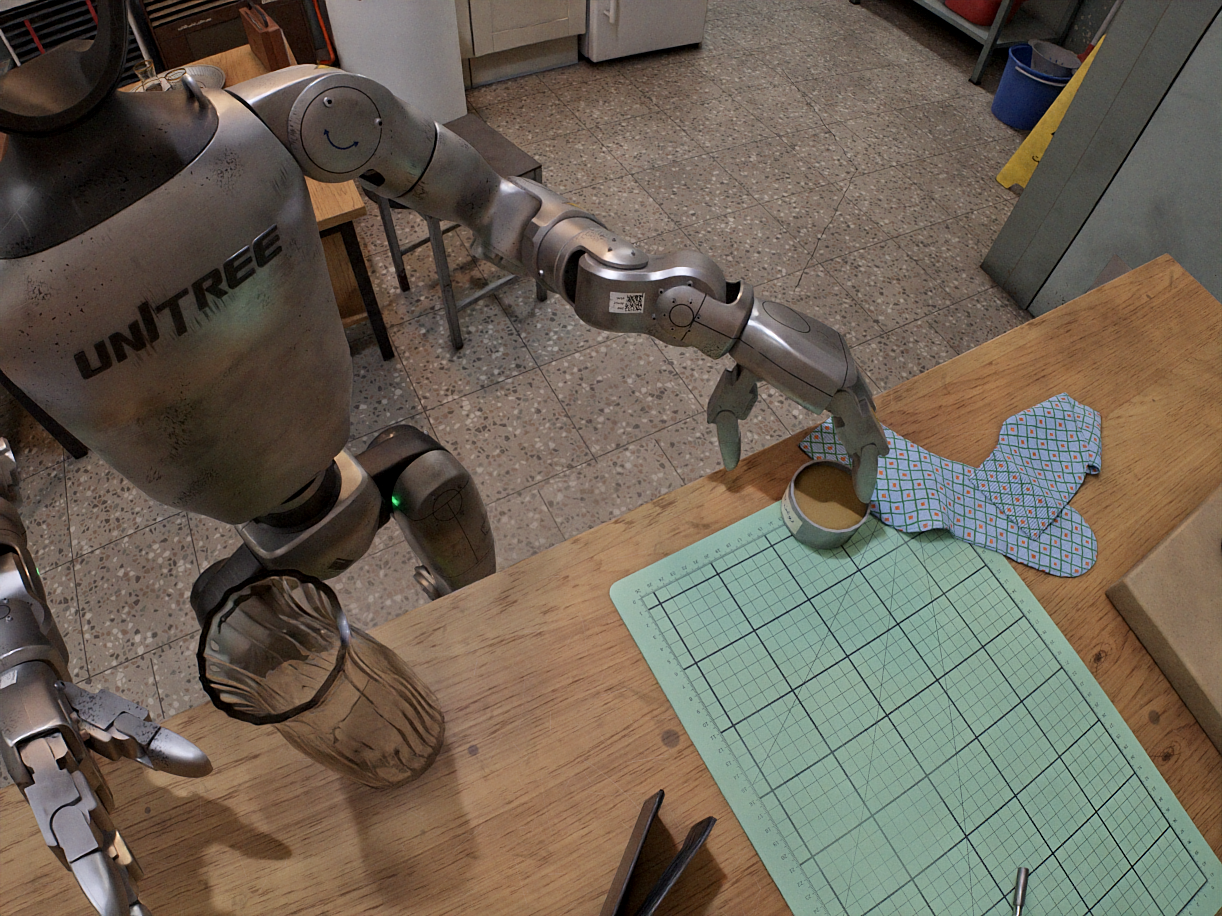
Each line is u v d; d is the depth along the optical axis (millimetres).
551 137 2220
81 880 224
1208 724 437
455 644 475
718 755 439
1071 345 653
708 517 535
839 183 2153
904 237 2025
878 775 433
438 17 1614
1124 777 427
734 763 436
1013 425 582
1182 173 1293
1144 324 680
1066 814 415
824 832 413
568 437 1588
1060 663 474
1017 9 2536
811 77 2535
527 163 1459
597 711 454
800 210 2063
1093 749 439
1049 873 394
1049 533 533
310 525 608
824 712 455
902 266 1951
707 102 2381
